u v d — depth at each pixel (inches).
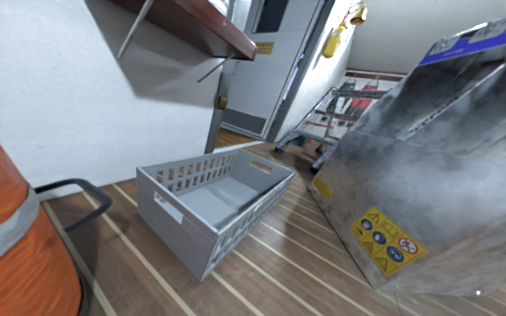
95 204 15.34
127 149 18.06
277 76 55.33
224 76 23.75
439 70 19.53
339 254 16.16
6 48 9.25
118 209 15.38
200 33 13.53
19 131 11.24
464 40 15.28
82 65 11.96
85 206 14.87
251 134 67.84
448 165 11.22
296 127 46.58
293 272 13.21
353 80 110.70
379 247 13.87
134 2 10.72
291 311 10.57
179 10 10.38
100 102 13.95
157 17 12.30
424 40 68.39
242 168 24.71
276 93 56.94
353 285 13.30
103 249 11.64
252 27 56.80
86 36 11.38
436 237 10.61
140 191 13.45
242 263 12.98
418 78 20.10
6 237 3.61
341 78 114.05
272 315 10.13
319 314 10.76
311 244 16.61
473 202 9.56
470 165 10.19
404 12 57.85
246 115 67.09
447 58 16.21
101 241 12.15
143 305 9.23
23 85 10.37
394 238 12.98
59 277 5.58
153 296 9.72
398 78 98.32
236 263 12.86
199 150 28.59
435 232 10.74
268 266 13.23
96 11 11.15
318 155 59.96
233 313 9.80
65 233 12.13
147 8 9.93
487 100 13.47
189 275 11.27
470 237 9.30
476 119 14.35
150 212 13.30
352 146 21.37
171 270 11.32
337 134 125.16
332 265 14.72
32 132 11.74
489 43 13.43
